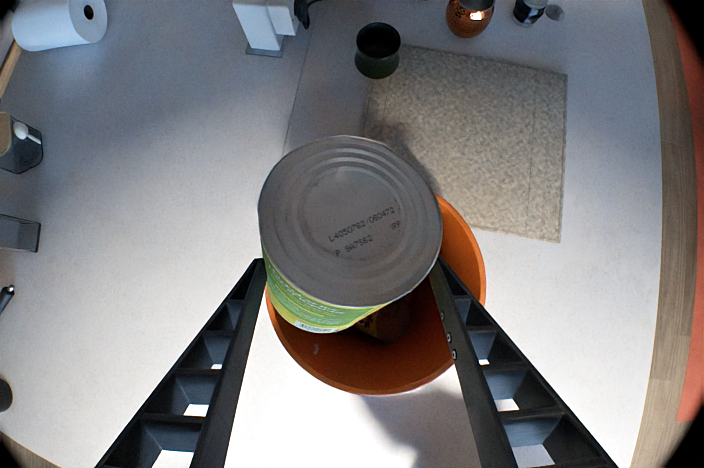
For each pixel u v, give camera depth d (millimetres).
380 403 639
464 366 107
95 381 667
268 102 745
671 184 1569
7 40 1859
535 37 745
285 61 760
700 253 1506
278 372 656
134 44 789
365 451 626
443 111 720
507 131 707
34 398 665
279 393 650
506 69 730
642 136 698
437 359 407
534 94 718
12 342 687
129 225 716
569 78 726
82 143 753
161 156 737
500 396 106
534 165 694
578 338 640
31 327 690
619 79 721
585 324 643
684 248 1516
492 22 755
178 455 637
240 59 766
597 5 755
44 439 649
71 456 642
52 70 793
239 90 753
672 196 1559
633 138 698
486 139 707
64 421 655
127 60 783
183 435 89
